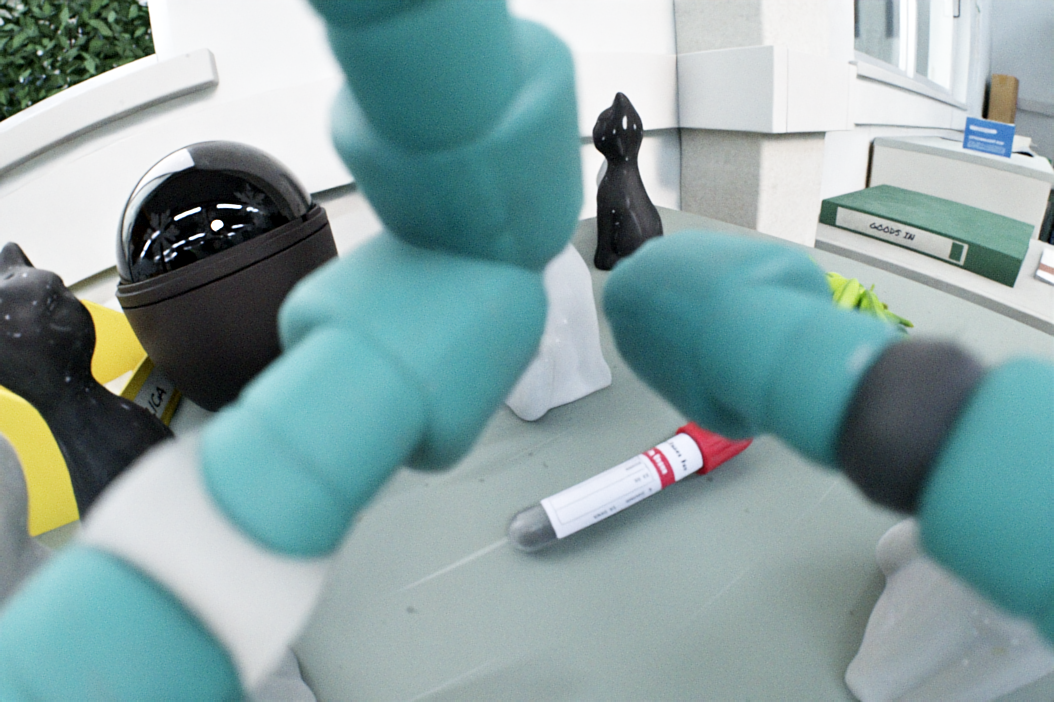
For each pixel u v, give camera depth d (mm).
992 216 480
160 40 196
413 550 104
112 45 1217
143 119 179
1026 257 420
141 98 162
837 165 691
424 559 102
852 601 76
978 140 602
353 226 301
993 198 551
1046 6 1153
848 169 725
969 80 1281
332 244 189
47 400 53
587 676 72
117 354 160
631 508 113
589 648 78
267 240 144
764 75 302
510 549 104
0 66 761
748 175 386
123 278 117
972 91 1371
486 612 88
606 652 77
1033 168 462
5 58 770
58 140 135
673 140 446
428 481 128
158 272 116
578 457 134
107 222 173
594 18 337
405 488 125
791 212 426
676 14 374
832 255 267
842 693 57
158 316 119
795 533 97
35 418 79
